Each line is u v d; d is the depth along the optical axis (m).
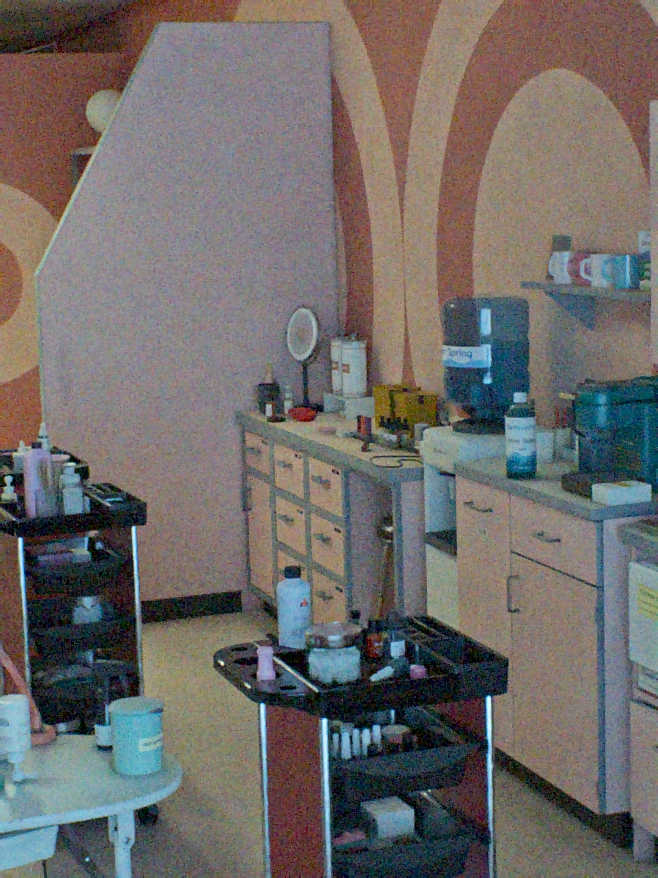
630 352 5.134
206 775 5.378
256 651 3.359
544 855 4.670
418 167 6.471
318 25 7.184
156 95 7.000
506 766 5.336
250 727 5.833
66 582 4.842
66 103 10.274
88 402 7.060
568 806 4.968
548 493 4.778
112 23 10.598
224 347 7.219
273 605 7.070
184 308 7.143
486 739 3.205
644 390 4.726
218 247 7.159
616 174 5.131
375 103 6.812
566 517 4.701
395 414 6.474
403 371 6.756
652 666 4.402
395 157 6.667
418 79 6.410
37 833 3.068
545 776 4.940
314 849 3.216
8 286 10.292
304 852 3.272
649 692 4.509
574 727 4.751
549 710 4.884
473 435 5.447
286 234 7.247
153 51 6.974
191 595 7.302
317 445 6.363
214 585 7.330
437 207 6.340
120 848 3.348
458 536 5.374
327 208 7.292
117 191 6.995
